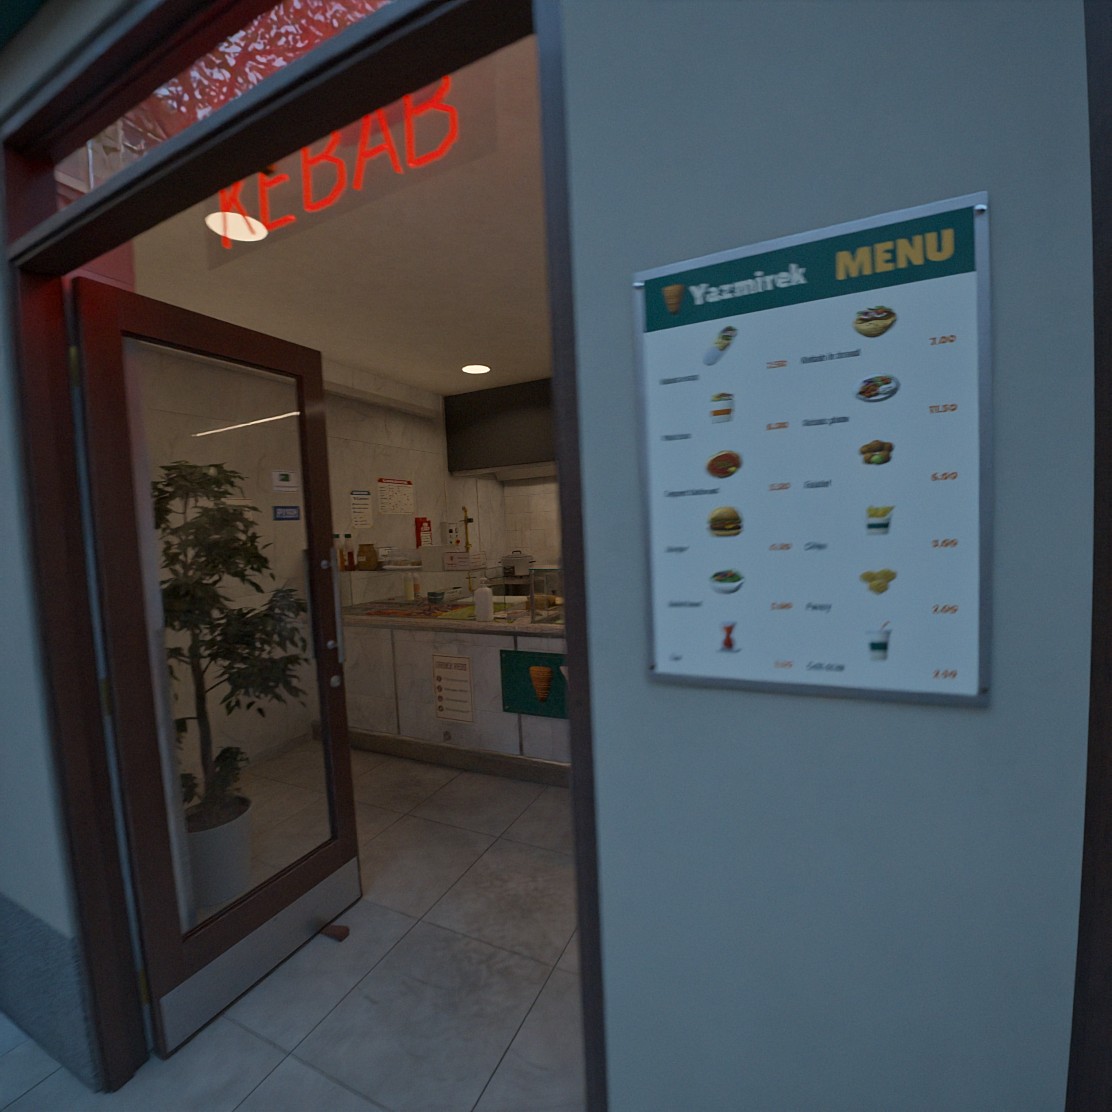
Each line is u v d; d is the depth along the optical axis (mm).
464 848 2363
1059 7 397
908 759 485
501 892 2063
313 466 1887
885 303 461
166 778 1508
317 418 1904
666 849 593
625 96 548
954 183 437
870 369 470
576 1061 1380
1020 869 454
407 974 1686
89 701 1320
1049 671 436
